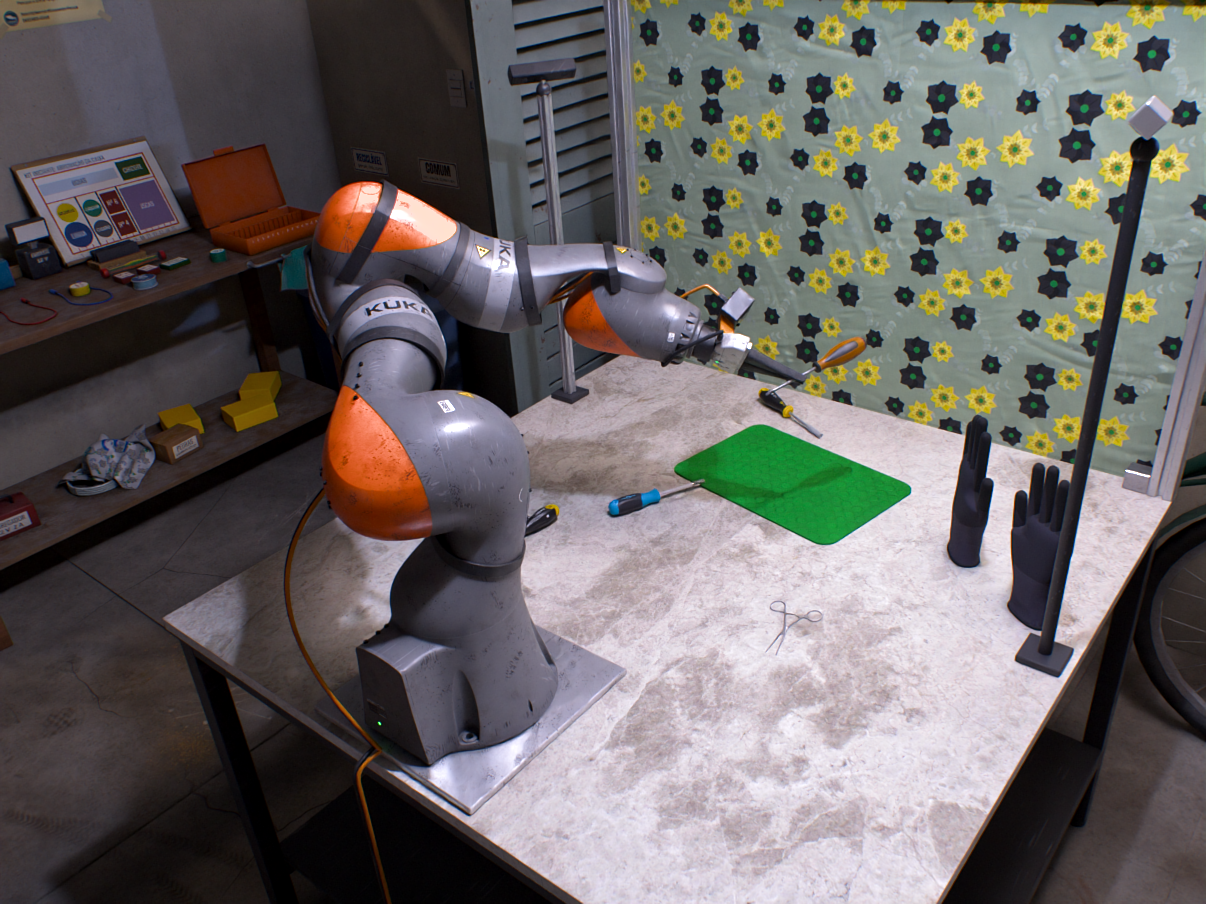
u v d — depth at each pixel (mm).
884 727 1320
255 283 3715
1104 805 2178
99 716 2607
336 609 1607
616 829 1205
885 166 1833
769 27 1860
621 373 2299
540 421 2120
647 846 1182
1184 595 2514
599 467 1942
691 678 1422
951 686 1377
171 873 2172
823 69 1829
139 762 2459
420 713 1269
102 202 3205
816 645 1465
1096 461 1819
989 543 1654
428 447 1154
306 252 1473
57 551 3291
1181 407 1658
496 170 2169
